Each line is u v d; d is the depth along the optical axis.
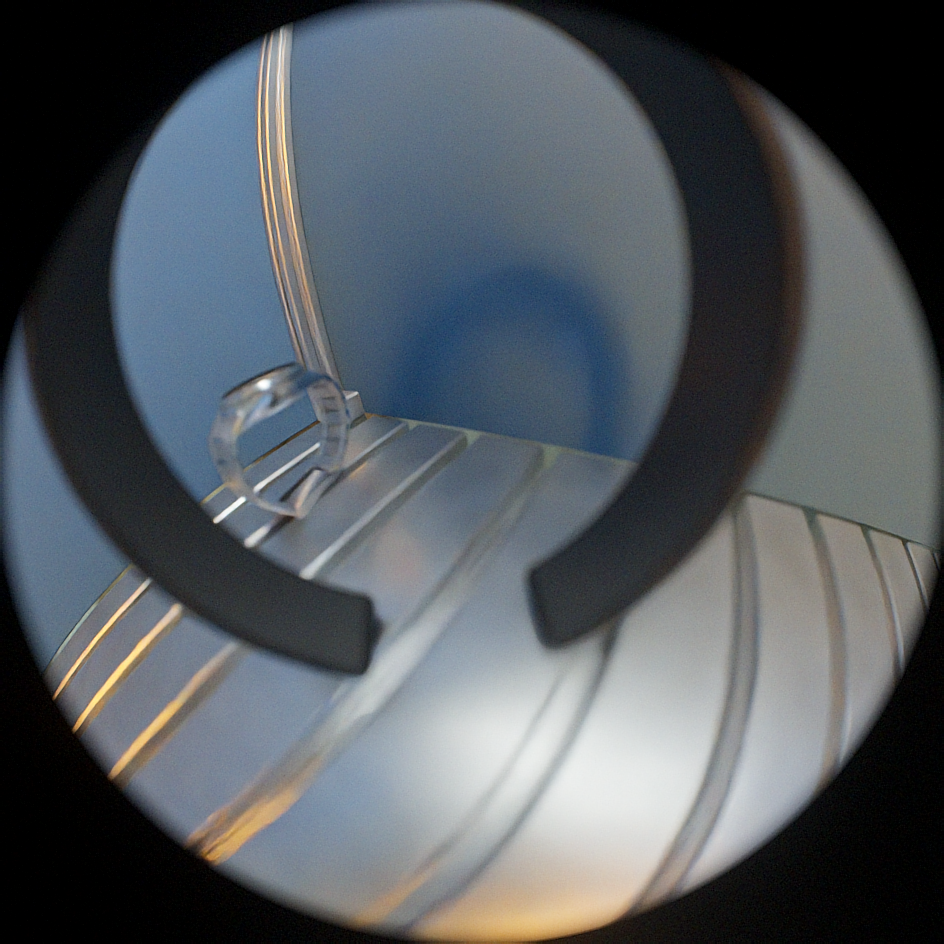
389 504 0.119
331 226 0.122
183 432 0.121
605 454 0.120
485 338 0.121
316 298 0.159
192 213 0.076
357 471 0.139
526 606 0.073
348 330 0.163
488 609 0.074
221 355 0.132
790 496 0.075
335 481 0.142
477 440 0.147
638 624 0.062
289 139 0.086
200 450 0.133
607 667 0.055
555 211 0.075
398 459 0.143
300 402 0.190
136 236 0.053
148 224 0.055
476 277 0.106
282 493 0.132
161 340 0.095
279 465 0.158
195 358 0.117
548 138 0.057
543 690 0.054
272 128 0.071
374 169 0.090
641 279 0.075
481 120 0.060
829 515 0.175
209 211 0.085
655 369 0.090
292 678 0.058
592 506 0.099
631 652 0.056
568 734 0.051
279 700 0.052
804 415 0.060
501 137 0.063
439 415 0.162
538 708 0.050
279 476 0.153
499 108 0.054
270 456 0.171
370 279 0.133
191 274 0.096
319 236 0.130
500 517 0.110
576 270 0.085
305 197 0.116
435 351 0.139
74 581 0.051
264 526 0.113
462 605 0.076
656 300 0.076
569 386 0.113
